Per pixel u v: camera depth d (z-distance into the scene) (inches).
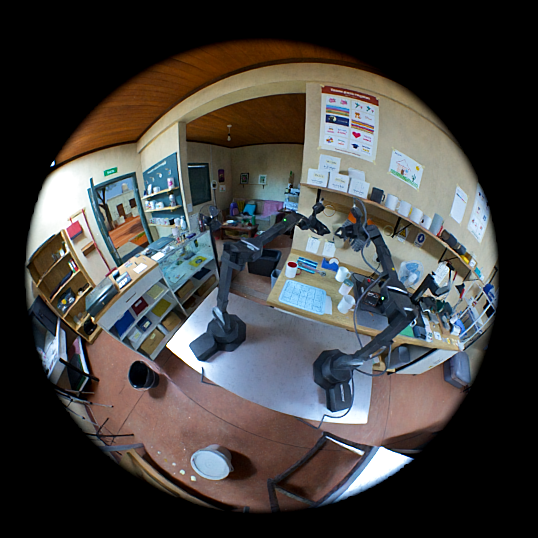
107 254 48.99
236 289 79.57
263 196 146.61
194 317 25.83
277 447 20.45
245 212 138.29
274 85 12.36
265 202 137.96
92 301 16.83
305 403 13.97
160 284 46.52
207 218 62.08
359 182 21.05
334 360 16.67
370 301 27.88
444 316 17.89
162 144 35.25
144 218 69.27
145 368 34.46
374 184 22.95
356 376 16.04
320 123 18.35
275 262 78.03
